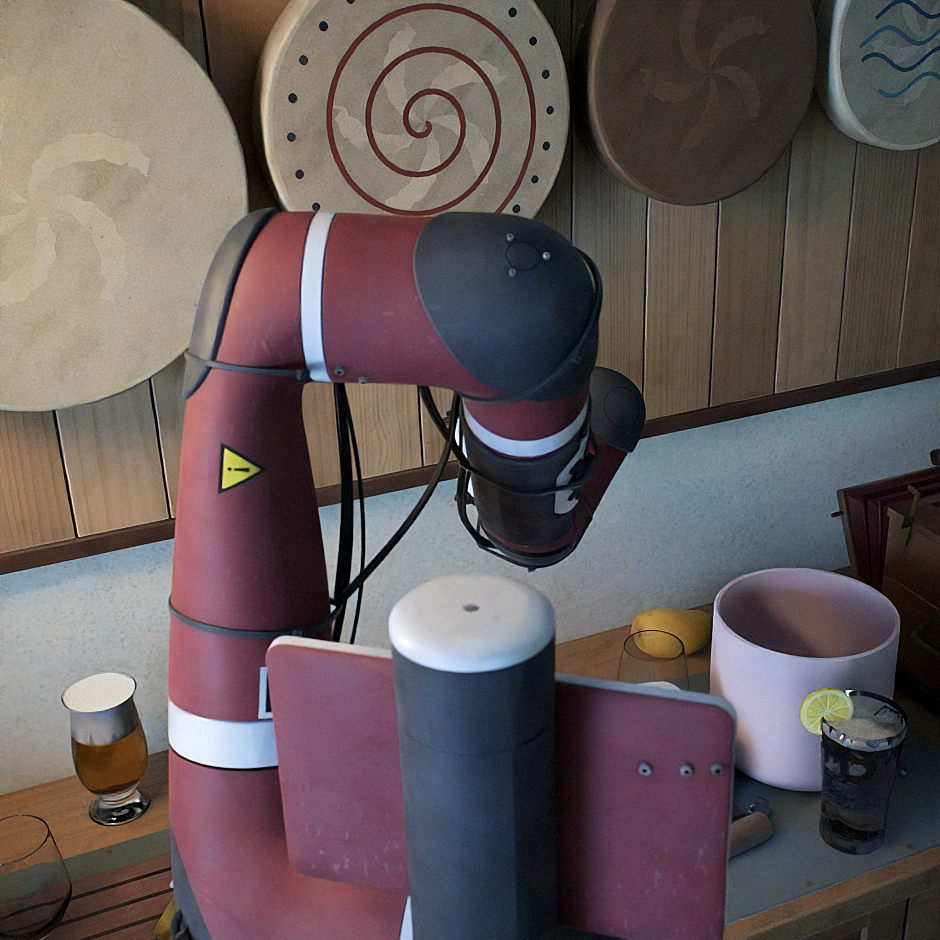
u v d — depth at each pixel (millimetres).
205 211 1230
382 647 1608
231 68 1259
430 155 1310
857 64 1485
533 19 1299
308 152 1257
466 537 1598
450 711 602
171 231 1224
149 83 1167
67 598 1414
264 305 738
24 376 1219
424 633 602
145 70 1161
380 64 1254
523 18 1295
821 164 1584
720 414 1656
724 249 1573
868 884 1289
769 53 1430
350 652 684
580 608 1715
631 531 1701
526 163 1354
